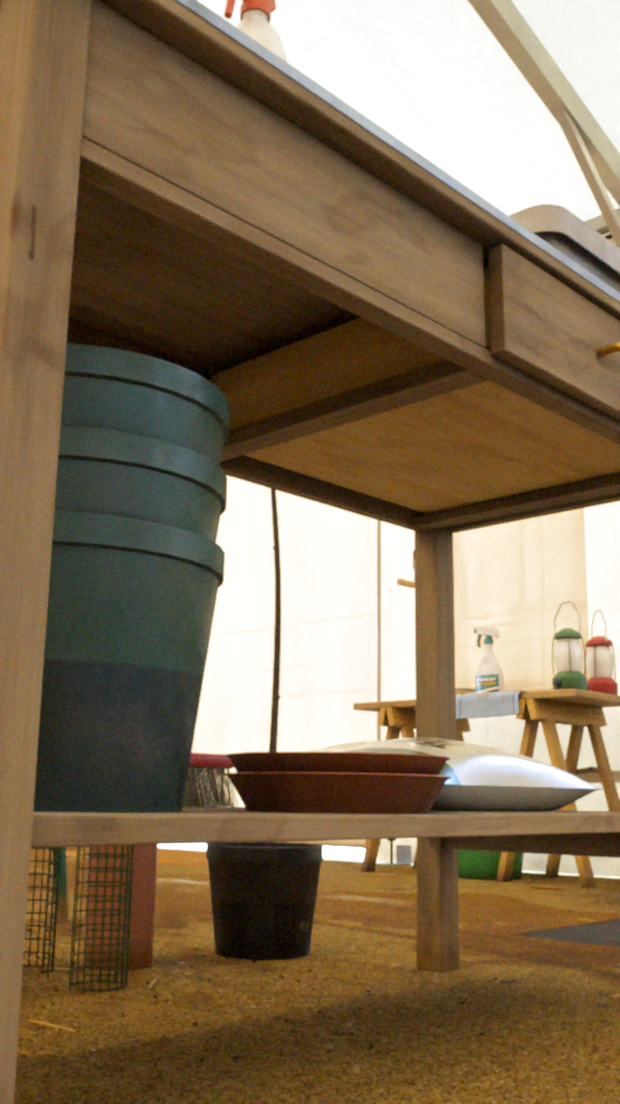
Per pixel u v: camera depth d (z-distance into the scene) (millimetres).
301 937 1643
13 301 642
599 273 1348
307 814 813
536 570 3827
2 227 659
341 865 3893
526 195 3875
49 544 635
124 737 771
